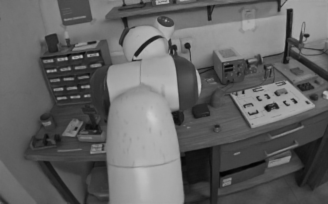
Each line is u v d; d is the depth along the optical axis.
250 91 1.037
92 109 0.855
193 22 1.306
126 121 0.252
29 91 0.926
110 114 0.274
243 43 1.390
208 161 1.384
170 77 0.353
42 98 1.039
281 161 1.202
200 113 0.920
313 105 0.823
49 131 0.889
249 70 1.204
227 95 1.064
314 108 0.821
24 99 0.867
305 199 1.022
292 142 0.909
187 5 1.004
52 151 0.759
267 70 1.219
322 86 0.961
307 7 1.364
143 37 0.420
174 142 0.265
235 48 1.394
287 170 1.148
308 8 1.367
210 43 1.362
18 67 0.869
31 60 0.999
